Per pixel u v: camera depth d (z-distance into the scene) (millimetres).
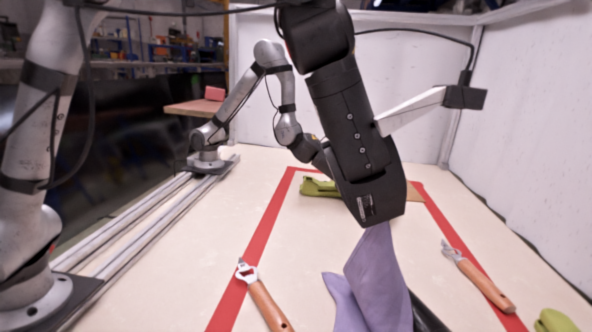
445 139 1223
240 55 1280
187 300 484
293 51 313
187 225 697
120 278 520
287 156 1261
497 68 972
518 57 857
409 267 606
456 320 484
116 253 538
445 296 534
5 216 344
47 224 404
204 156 949
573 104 641
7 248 344
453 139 1214
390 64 1194
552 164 684
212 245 630
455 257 629
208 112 1618
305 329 447
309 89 340
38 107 293
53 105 316
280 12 319
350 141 332
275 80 1282
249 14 1218
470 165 1070
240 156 1216
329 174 803
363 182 354
